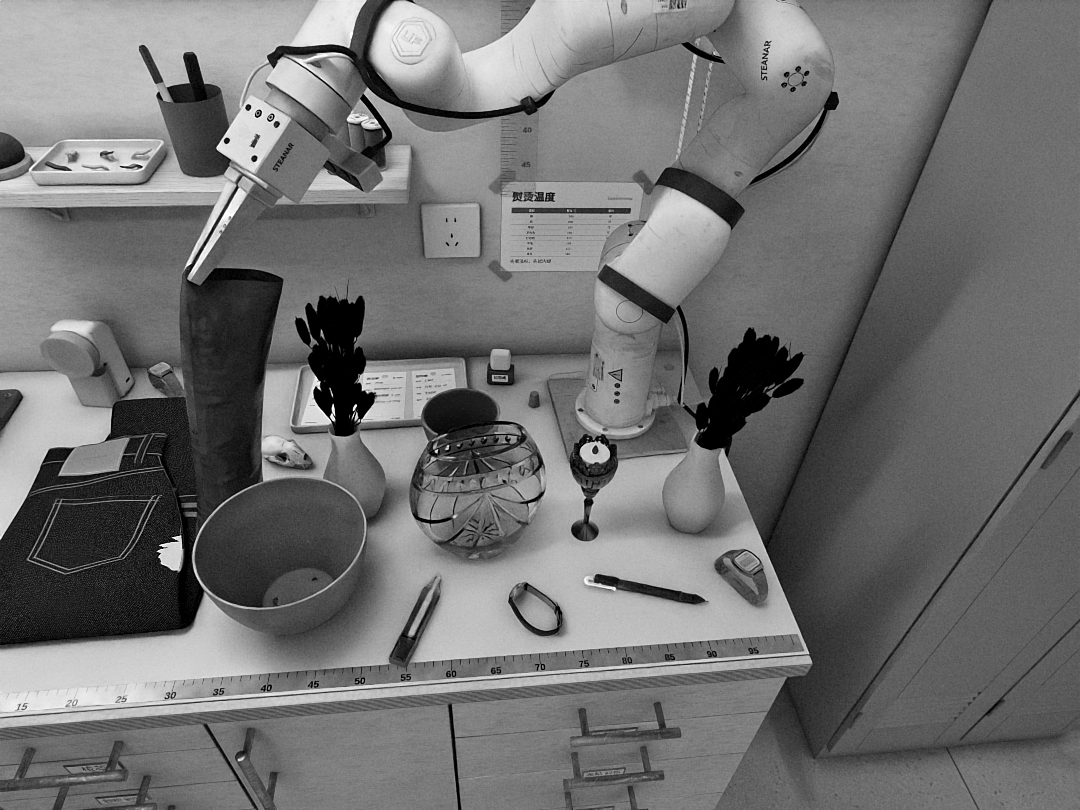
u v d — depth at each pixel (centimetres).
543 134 98.0
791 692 156.6
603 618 84.7
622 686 80.3
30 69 86.4
